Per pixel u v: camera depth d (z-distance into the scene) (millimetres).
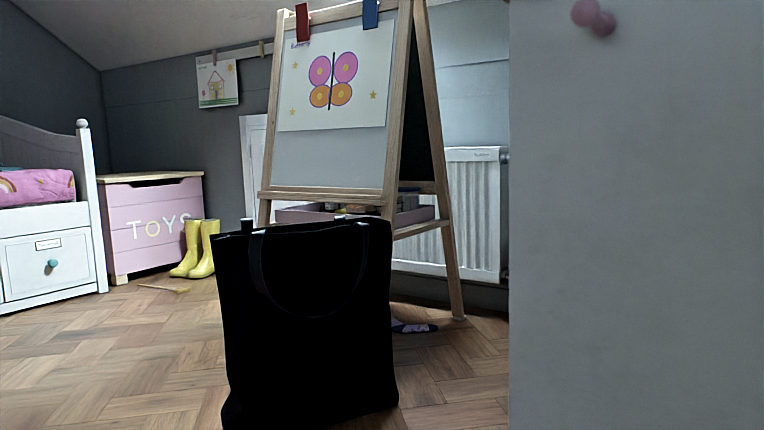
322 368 1127
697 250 486
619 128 509
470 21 1792
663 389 519
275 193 1610
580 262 548
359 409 1177
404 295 2094
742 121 453
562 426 585
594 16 443
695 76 468
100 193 2351
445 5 1836
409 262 1930
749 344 473
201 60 2599
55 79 2984
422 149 1639
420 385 1325
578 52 521
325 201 1493
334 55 1558
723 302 480
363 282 1155
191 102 2722
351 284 1141
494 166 1690
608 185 522
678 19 469
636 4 486
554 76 537
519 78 558
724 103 459
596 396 558
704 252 483
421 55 1524
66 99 3037
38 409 1269
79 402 1297
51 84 2969
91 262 2234
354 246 1137
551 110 544
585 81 521
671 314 506
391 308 1938
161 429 1160
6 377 1456
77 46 2989
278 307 1047
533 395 599
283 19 1688
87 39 2881
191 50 2637
